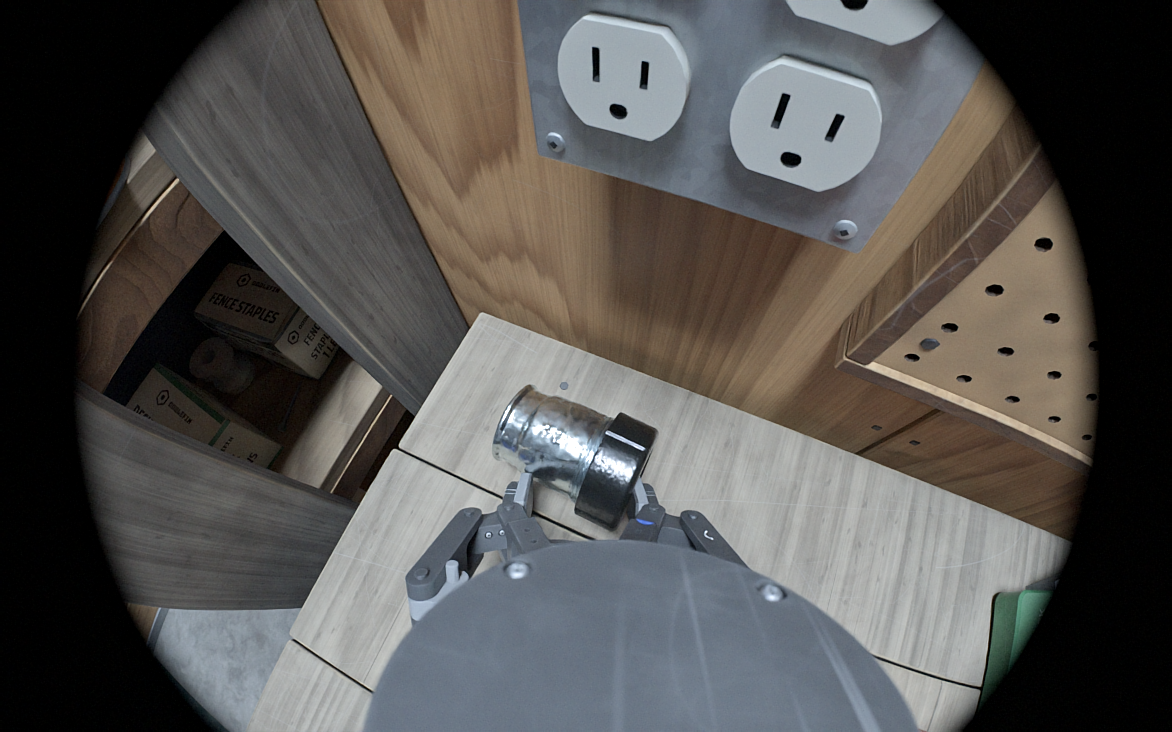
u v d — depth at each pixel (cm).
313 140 19.9
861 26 7.3
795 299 21.8
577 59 10.4
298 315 34.7
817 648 5.0
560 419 25.1
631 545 7.0
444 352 39.9
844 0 7.3
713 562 6.7
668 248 22.6
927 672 23.9
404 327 33.0
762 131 10.1
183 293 35.9
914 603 25.6
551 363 33.2
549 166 21.0
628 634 5.2
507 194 24.0
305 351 36.6
